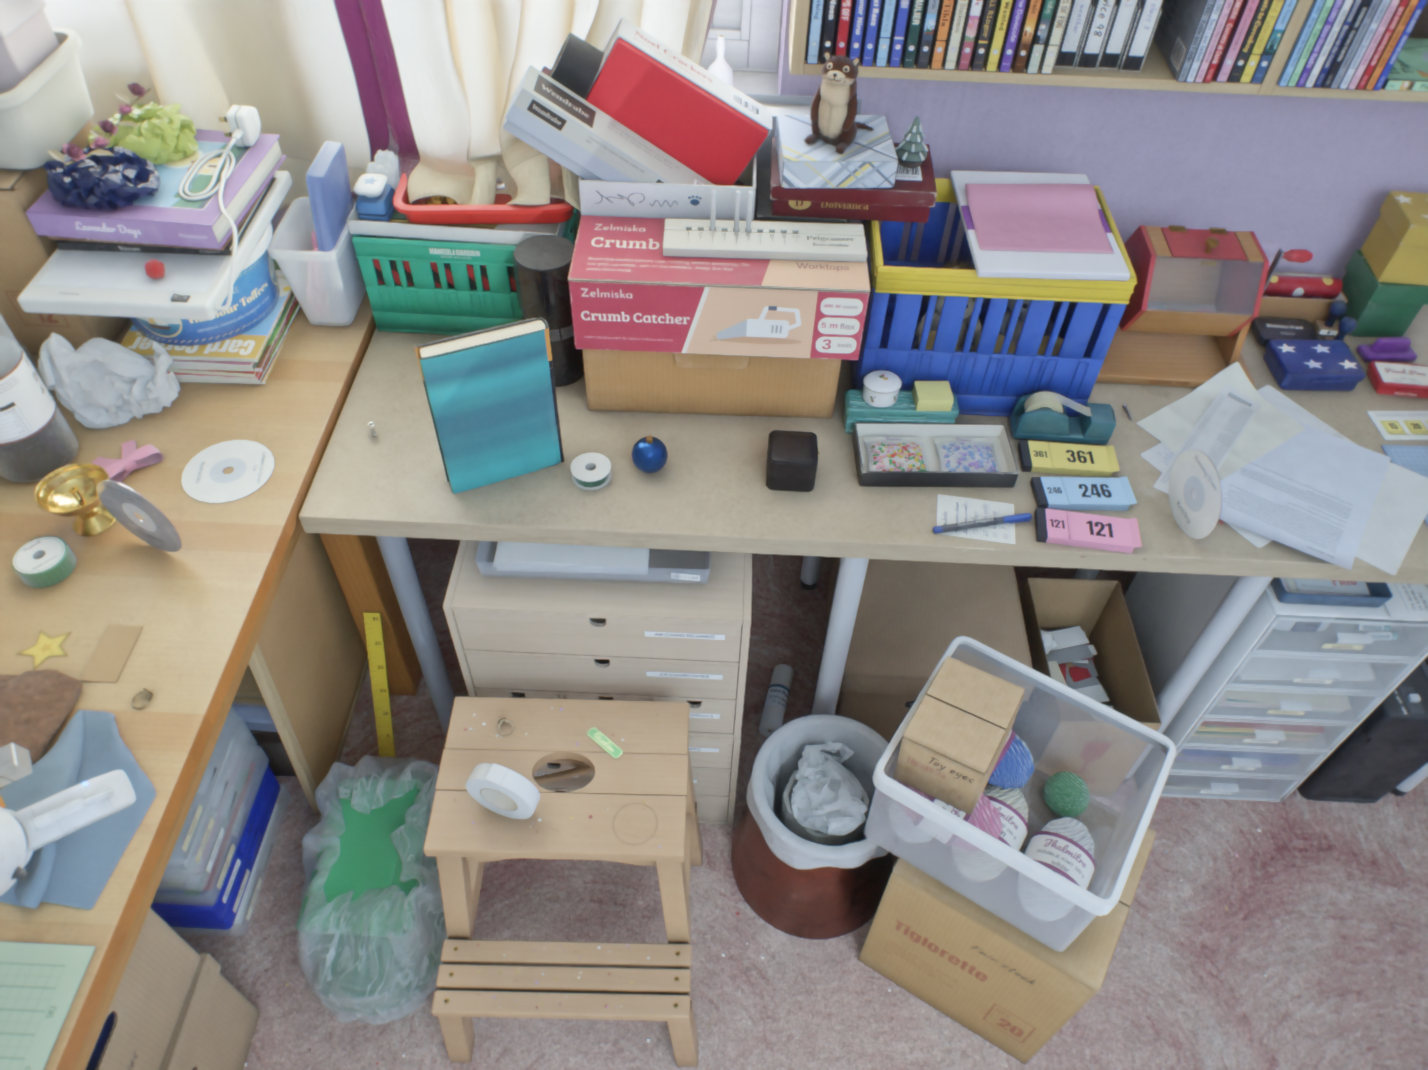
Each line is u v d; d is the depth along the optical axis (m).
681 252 1.346
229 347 1.483
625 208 1.406
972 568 1.941
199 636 1.212
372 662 1.853
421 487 1.404
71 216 1.328
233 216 1.379
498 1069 1.593
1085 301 1.365
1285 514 1.412
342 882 1.565
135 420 1.449
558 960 1.462
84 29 1.466
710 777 1.733
